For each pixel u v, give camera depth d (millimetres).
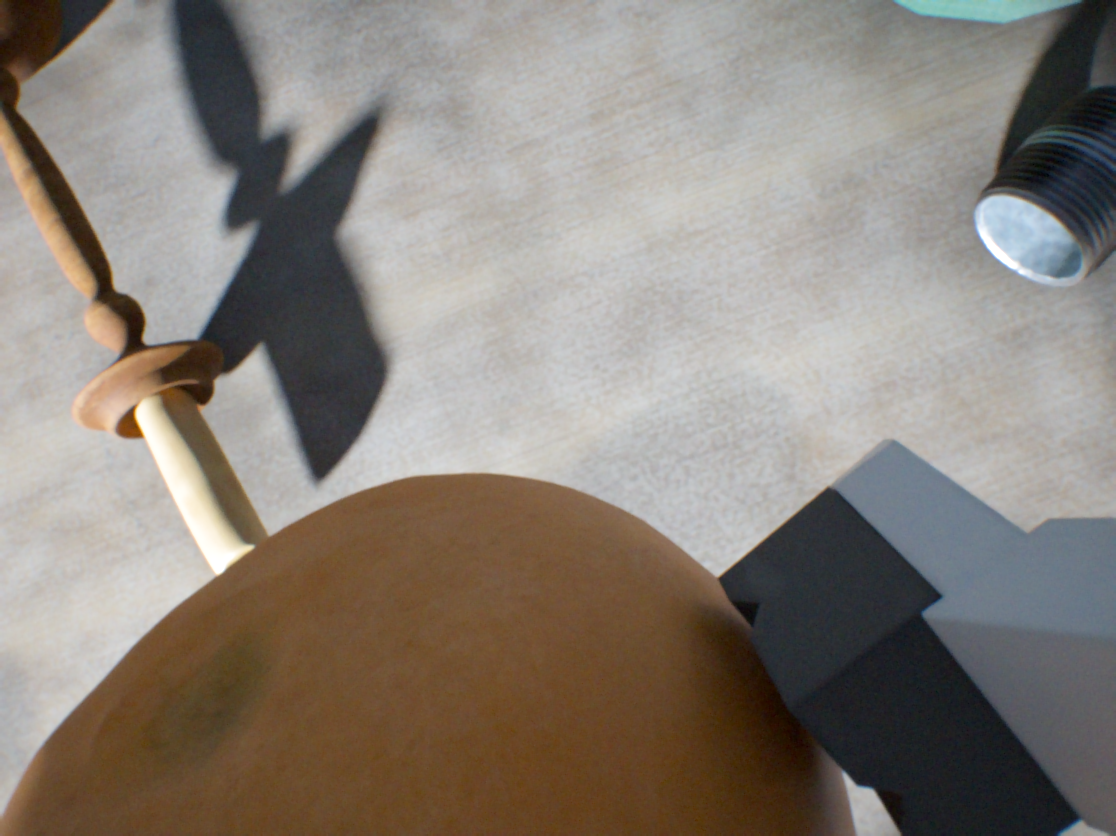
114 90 277
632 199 242
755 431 223
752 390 225
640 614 53
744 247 234
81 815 51
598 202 243
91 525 246
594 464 227
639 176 243
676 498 222
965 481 212
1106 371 213
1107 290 217
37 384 258
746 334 229
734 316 230
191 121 270
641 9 254
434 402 238
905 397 219
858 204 231
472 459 233
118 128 274
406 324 244
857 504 51
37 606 243
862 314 225
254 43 273
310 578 59
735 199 237
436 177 252
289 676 52
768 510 218
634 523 66
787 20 246
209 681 58
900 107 235
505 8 261
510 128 252
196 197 264
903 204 230
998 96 232
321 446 240
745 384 226
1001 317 219
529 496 64
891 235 228
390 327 244
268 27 273
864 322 224
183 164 267
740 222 235
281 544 66
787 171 236
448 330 242
